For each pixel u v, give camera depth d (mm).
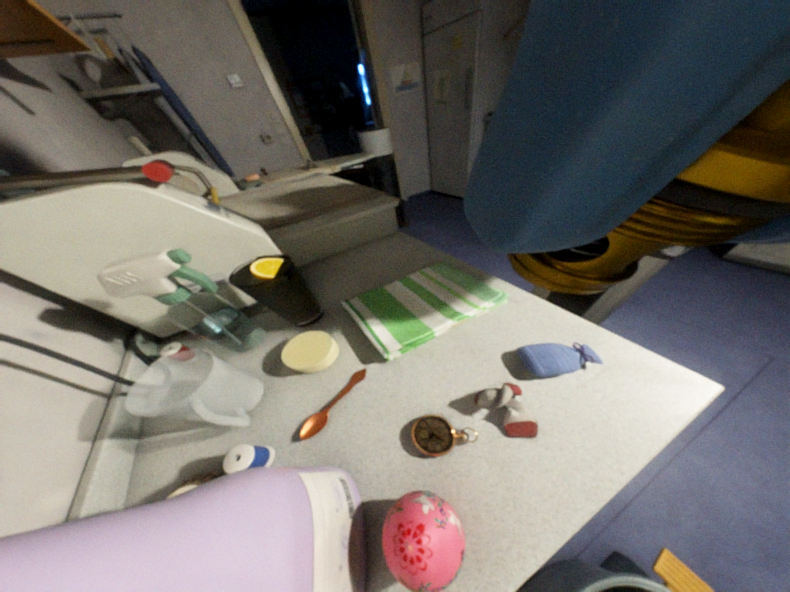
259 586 98
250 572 98
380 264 535
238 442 276
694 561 578
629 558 558
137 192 281
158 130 1582
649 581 433
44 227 265
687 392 249
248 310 466
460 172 2422
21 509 196
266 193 847
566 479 210
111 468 252
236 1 1380
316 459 250
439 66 1925
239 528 105
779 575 546
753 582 544
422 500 175
